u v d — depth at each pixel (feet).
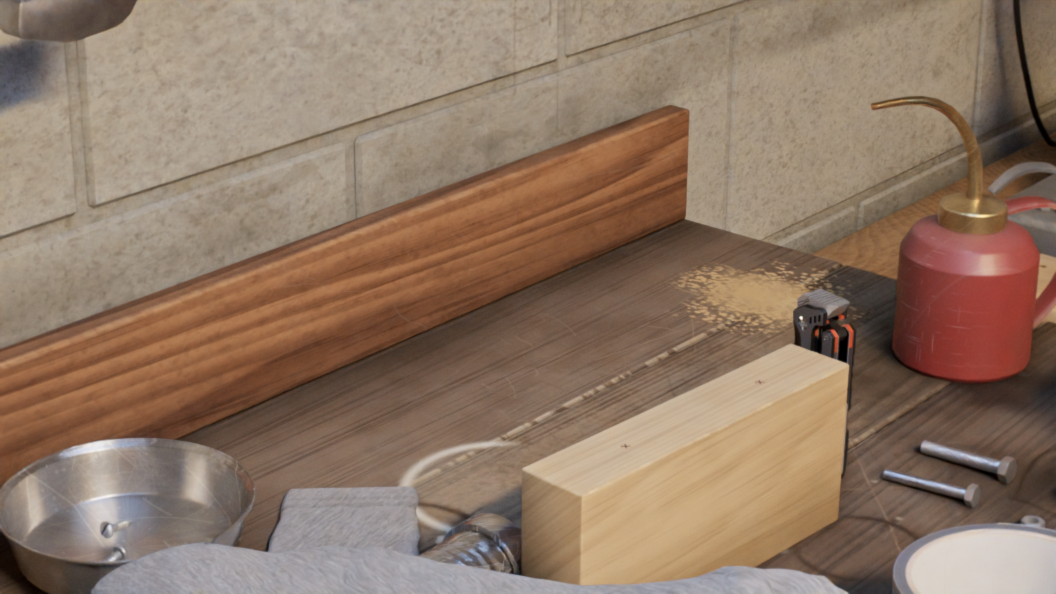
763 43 5.028
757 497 3.185
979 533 2.964
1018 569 2.975
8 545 3.298
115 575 2.755
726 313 4.249
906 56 5.615
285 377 3.852
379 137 4.018
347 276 3.922
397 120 4.067
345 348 3.966
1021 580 2.979
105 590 2.726
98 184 3.492
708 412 3.114
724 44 4.891
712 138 4.945
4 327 3.404
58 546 3.218
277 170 3.823
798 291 4.360
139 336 3.539
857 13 5.352
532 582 2.677
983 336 3.868
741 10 4.937
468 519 3.083
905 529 3.351
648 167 4.623
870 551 3.283
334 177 3.948
